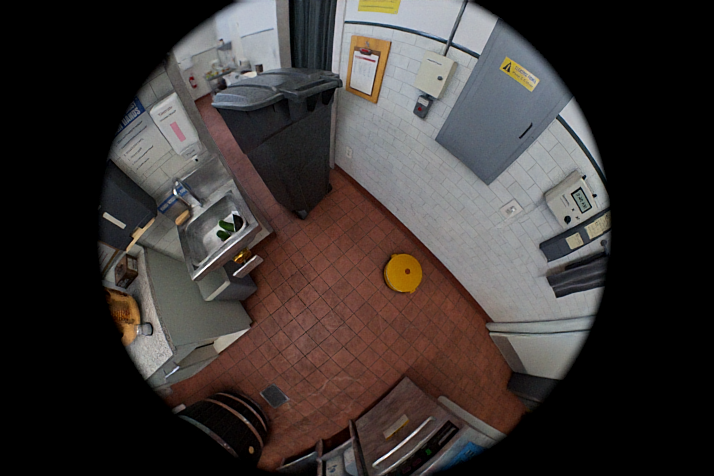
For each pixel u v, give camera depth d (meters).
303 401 0.867
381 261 1.490
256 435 0.455
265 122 0.591
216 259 0.513
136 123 0.167
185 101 0.276
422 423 0.441
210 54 1.961
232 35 1.193
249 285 1.094
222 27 1.116
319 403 0.878
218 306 0.816
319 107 0.795
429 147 0.866
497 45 0.210
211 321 0.648
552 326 0.565
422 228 1.387
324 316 1.225
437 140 0.719
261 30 0.878
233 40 1.295
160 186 0.385
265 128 0.619
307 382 0.956
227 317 0.827
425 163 0.965
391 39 0.506
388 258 1.511
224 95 0.535
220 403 0.523
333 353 1.100
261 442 0.437
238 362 0.919
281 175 0.966
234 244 0.552
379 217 1.688
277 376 0.938
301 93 0.521
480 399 0.894
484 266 1.030
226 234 0.642
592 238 0.263
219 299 0.823
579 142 0.202
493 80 0.324
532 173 0.467
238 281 0.946
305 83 0.598
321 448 0.573
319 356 1.074
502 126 0.420
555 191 0.373
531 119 0.305
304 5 0.615
